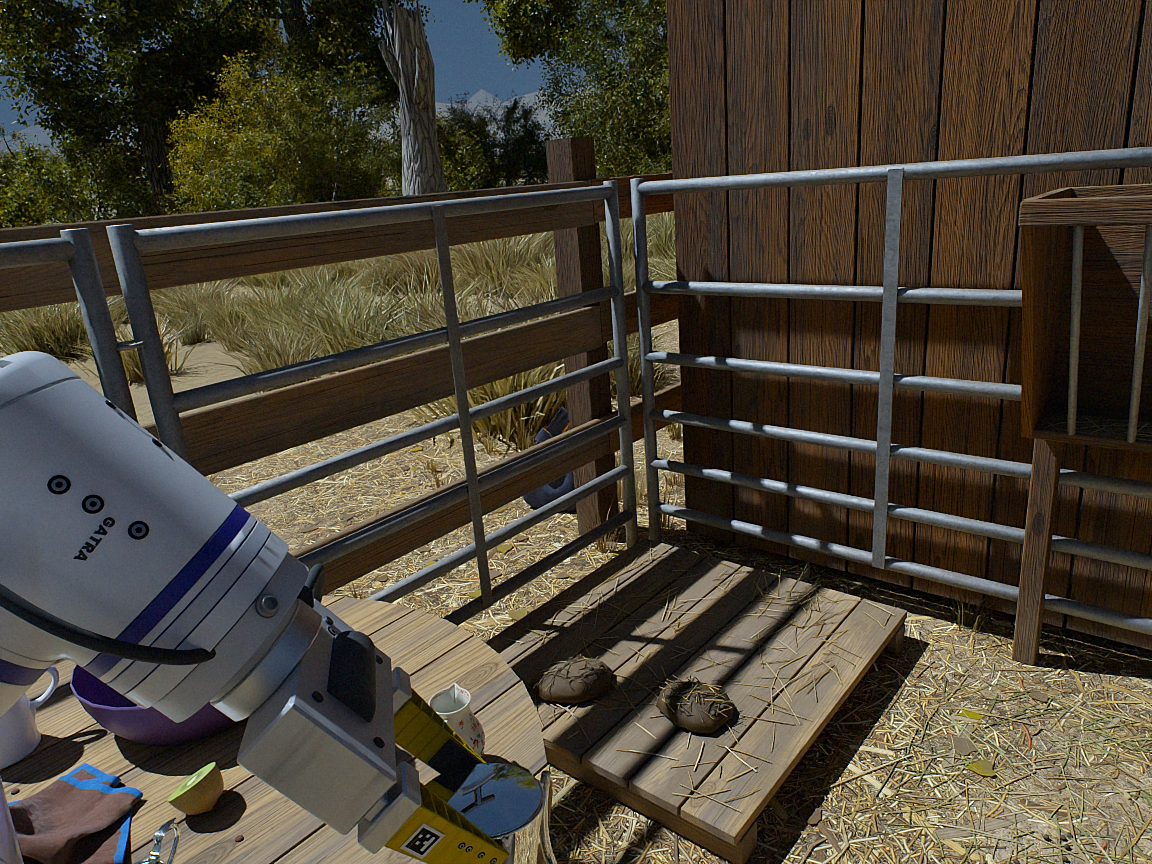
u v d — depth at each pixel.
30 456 0.331
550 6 28.099
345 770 0.362
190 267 1.540
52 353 7.256
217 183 16.912
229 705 0.383
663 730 1.676
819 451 2.315
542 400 3.931
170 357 6.070
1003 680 1.886
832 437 2.172
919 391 2.081
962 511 2.097
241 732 0.943
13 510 0.326
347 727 0.374
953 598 2.181
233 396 1.515
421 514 1.912
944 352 2.011
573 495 2.365
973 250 1.902
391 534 2.013
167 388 1.414
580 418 2.659
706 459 2.584
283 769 0.355
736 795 1.489
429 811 0.382
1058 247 1.605
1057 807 1.513
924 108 1.884
